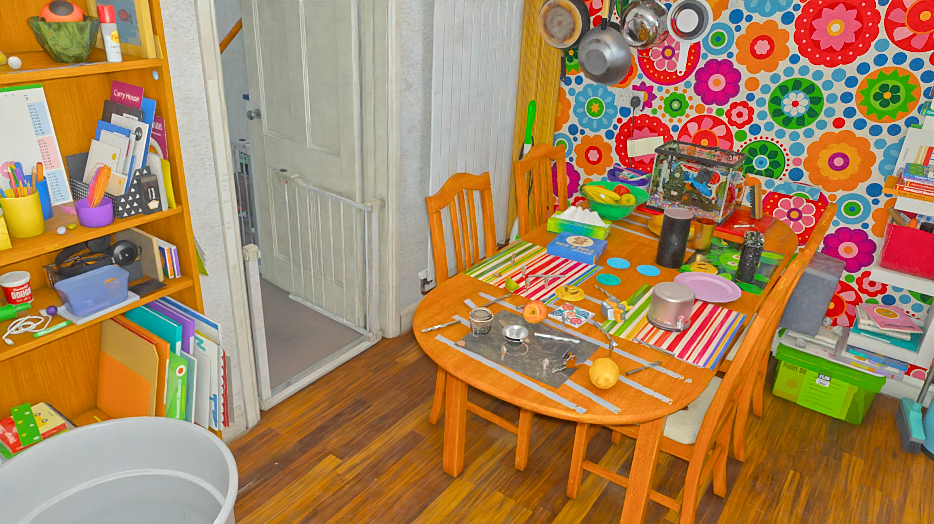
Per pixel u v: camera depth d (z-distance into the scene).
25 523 1.490
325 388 2.895
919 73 2.592
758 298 2.226
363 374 3.001
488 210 2.601
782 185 3.008
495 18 3.104
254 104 3.302
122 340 1.939
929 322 2.666
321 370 2.978
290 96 3.098
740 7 2.882
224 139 2.161
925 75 2.583
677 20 2.834
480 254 3.806
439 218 2.341
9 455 1.679
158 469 1.655
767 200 3.082
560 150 2.972
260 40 3.131
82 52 1.511
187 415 1.960
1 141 1.625
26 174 1.685
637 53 3.134
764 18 2.842
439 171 3.101
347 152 2.960
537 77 3.511
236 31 3.936
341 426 2.673
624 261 2.438
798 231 3.048
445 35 2.837
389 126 2.822
